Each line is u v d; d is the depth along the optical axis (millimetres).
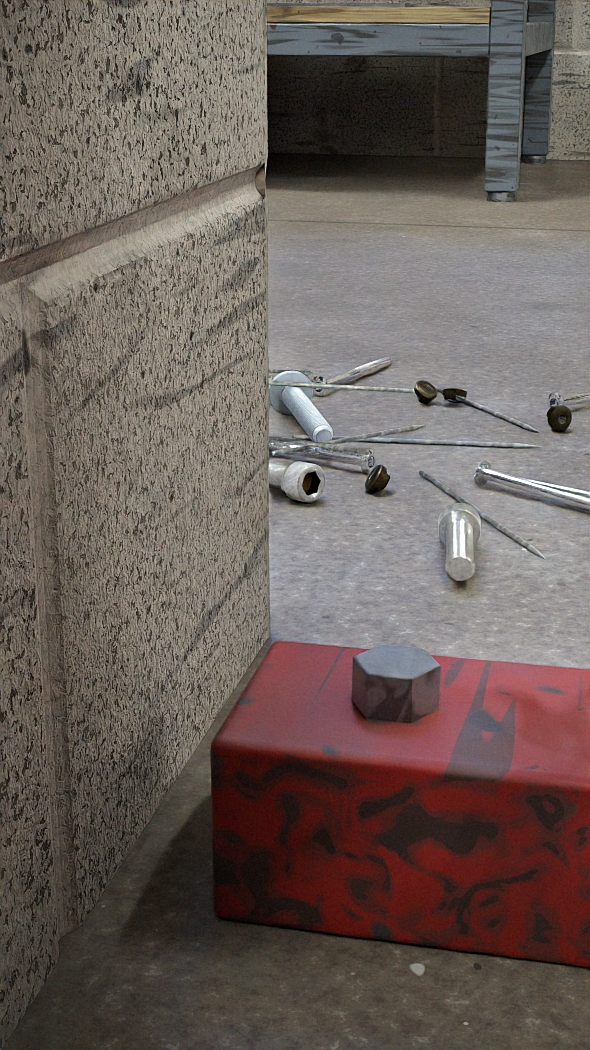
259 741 357
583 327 1075
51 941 352
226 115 441
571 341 1029
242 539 497
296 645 411
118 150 356
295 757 353
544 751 352
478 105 2302
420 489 711
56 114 318
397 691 364
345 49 1762
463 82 2297
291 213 1677
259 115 477
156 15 375
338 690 384
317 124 2367
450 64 2293
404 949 362
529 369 948
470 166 2191
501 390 896
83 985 349
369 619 559
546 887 349
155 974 353
